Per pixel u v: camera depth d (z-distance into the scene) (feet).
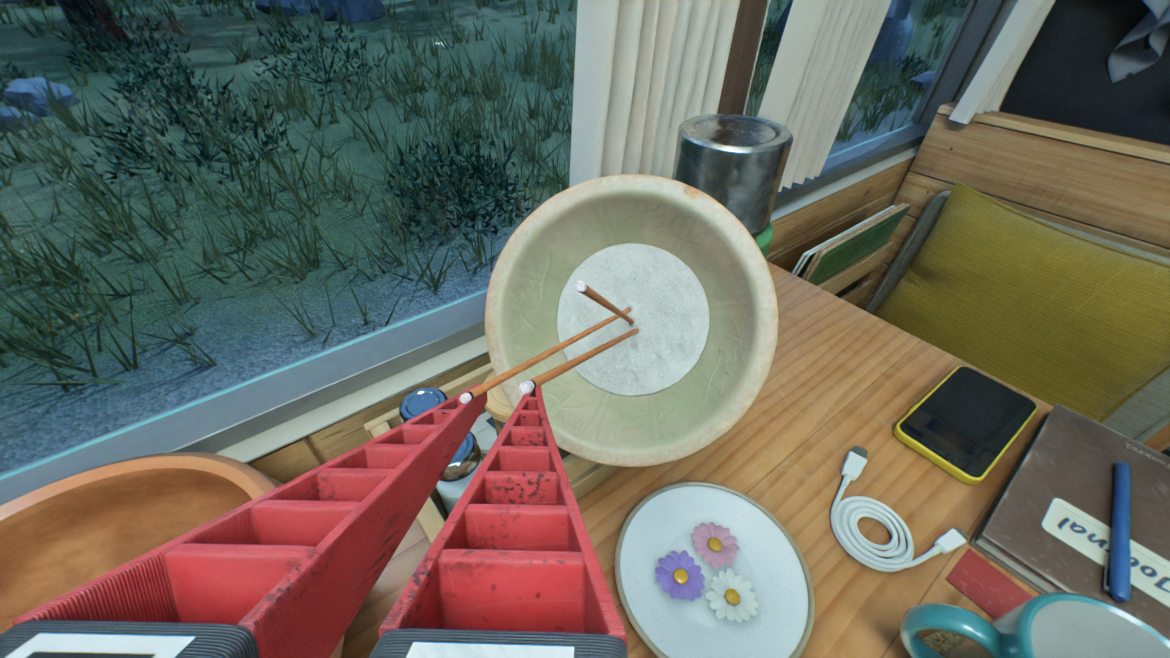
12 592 0.849
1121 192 2.165
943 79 2.835
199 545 0.223
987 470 1.314
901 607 1.071
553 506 0.258
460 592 0.218
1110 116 2.413
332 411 1.226
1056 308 2.115
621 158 1.159
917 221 2.879
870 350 1.736
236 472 0.842
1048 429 1.393
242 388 1.205
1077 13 2.363
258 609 0.182
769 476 1.325
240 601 0.223
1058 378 2.160
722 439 1.420
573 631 0.221
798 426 1.462
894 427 1.444
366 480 0.299
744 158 0.833
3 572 0.831
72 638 0.168
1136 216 2.158
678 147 0.915
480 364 1.434
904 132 2.868
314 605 0.211
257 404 1.165
